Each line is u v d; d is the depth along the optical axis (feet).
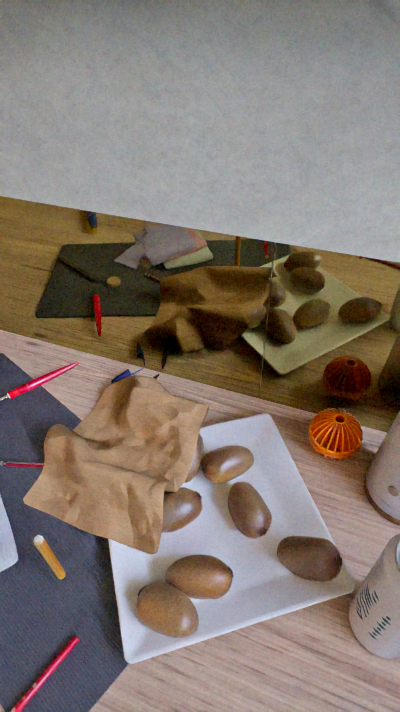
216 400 2.302
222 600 1.593
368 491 1.866
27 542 1.797
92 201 1.628
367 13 1.008
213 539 1.758
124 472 1.740
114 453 1.966
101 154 1.486
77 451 1.868
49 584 1.682
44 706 1.427
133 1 1.157
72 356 2.563
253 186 1.370
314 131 1.207
